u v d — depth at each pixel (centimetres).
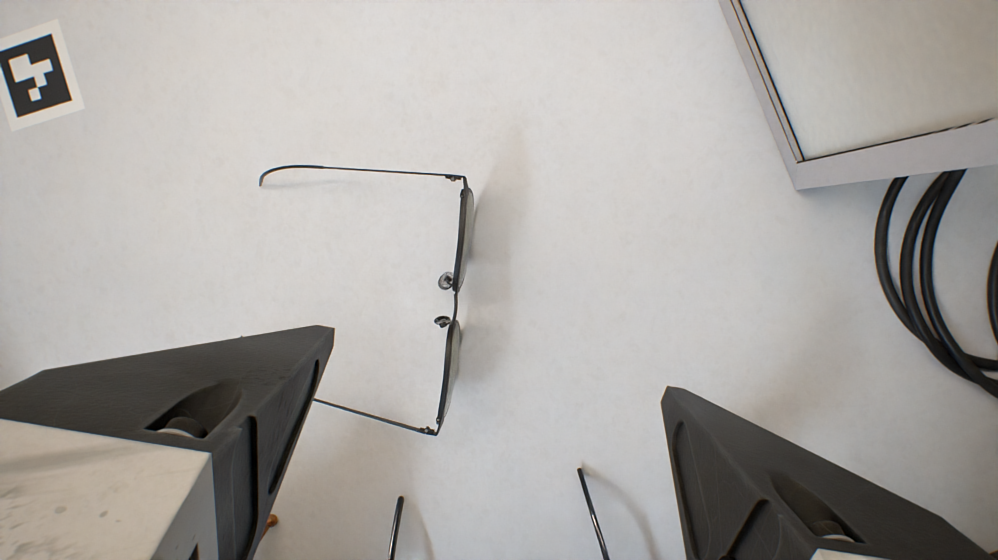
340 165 37.2
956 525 35.6
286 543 41.4
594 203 35.6
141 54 37.8
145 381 9.4
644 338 36.3
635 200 35.3
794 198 34.2
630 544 38.3
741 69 33.6
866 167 26.6
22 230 40.6
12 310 41.6
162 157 38.6
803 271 34.6
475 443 38.6
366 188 37.2
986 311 33.7
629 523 38.1
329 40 36.2
